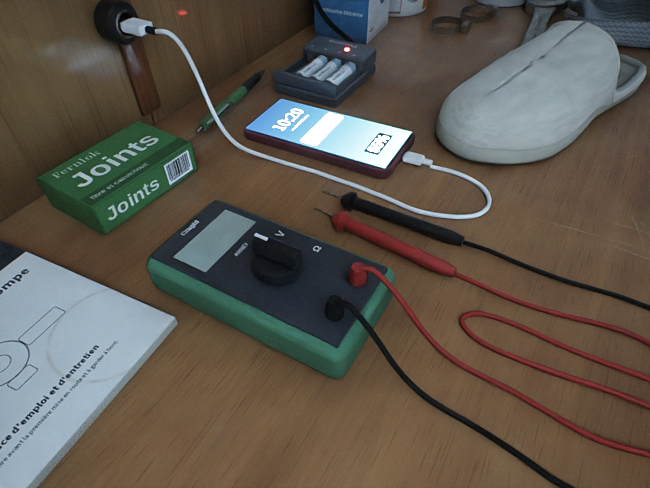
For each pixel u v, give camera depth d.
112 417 0.247
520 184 0.380
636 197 0.365
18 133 0.348
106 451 0.234
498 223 0.347
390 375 0.261
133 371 0.262
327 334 0.244
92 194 0.335
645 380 0.255
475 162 0.402
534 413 0.244
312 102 0.483
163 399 0.253
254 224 0.306
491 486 0.219
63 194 0.340
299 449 0.233
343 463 0.228
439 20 0.625
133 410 0.249
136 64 0.411
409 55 0.559
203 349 0.275
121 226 0.353
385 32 0.611
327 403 0.250
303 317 0.252
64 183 0.345
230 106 0.471
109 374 0.257
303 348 0.248
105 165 0.361
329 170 0.398
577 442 0.233
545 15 0.611
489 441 0.234
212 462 0.229
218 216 0.311
